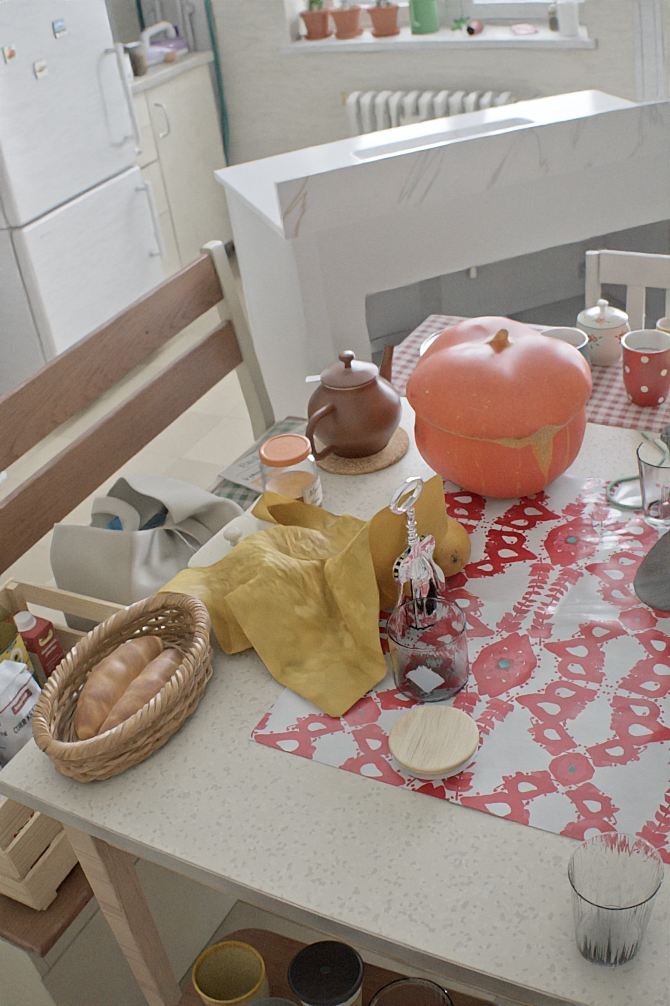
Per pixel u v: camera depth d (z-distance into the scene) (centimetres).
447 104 368.2
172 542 176.0
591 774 102.1
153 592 161.3
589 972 84.1
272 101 418.7
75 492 187.6
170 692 112.4
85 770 109.4
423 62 377.6
